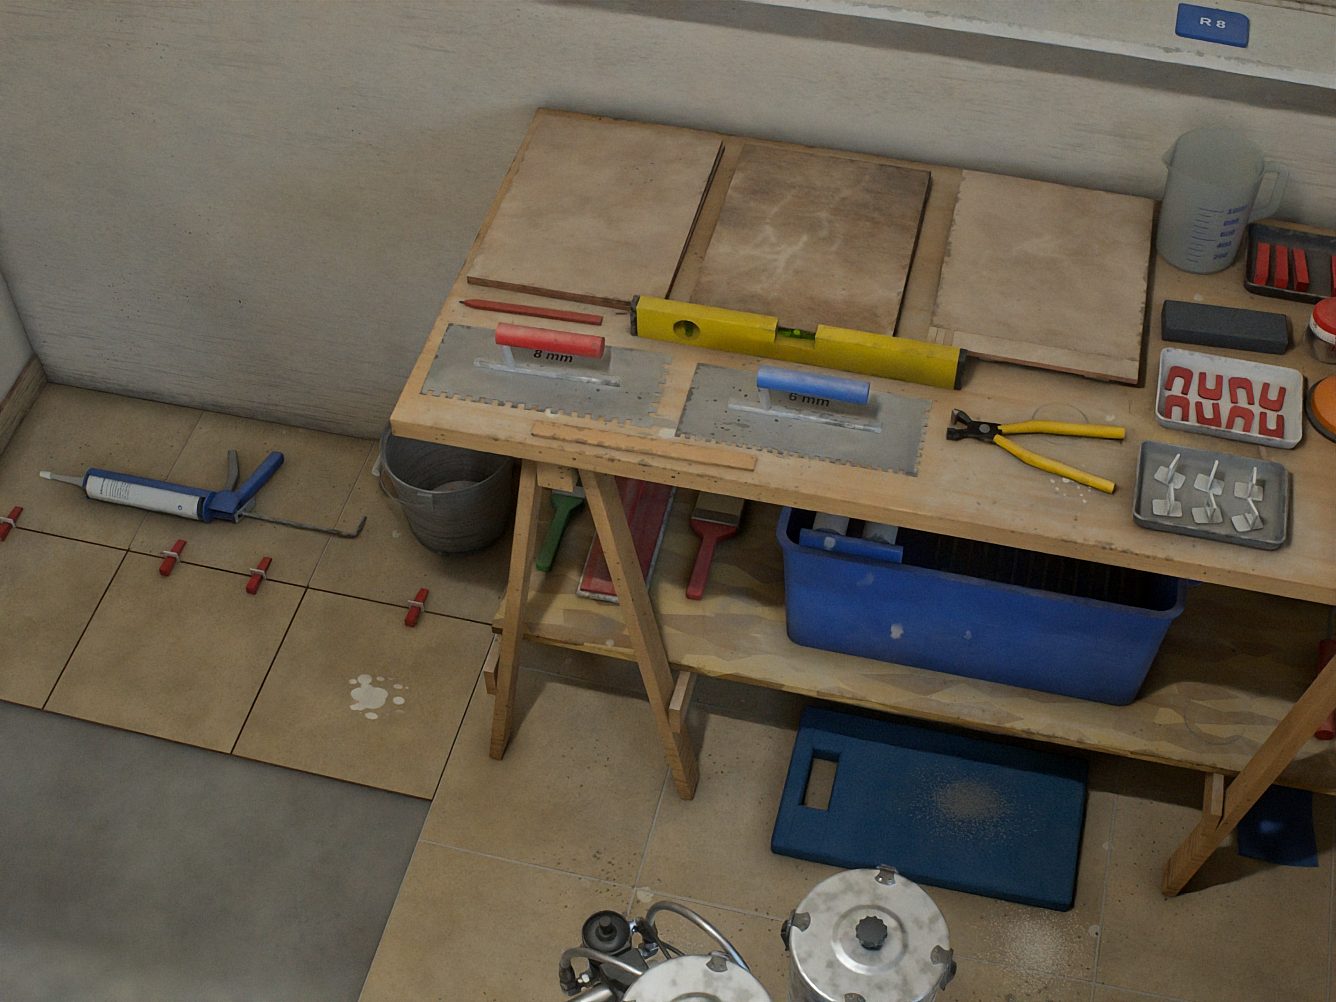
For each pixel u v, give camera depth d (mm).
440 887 2544
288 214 2717
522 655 2804
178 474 3061
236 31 2455
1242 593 2529
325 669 2792
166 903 2541
